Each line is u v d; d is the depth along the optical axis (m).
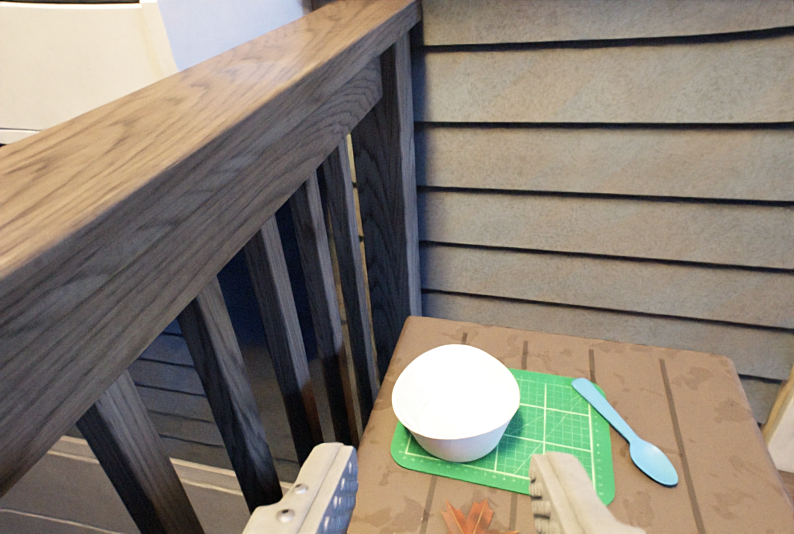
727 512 0.524
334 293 0.801
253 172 0.470
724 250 0.912
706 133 0.824
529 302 1.093
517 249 1.030
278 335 0.661
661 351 0.705
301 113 0.450
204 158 0.326
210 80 0.447
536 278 1.049
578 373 0.682
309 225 0.706
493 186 0.959
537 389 0.661
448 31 0.836
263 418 1.599
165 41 0.556
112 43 0.579
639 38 0.779
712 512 0.524
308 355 1.385
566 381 0.669
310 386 0.744
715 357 0.689
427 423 0.623
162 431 1.799
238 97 0.397
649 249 0.947
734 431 0.597
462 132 0.927
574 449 0.586
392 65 0.795
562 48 0.812
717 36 0.754
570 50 0.811
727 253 0.913
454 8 0.818
